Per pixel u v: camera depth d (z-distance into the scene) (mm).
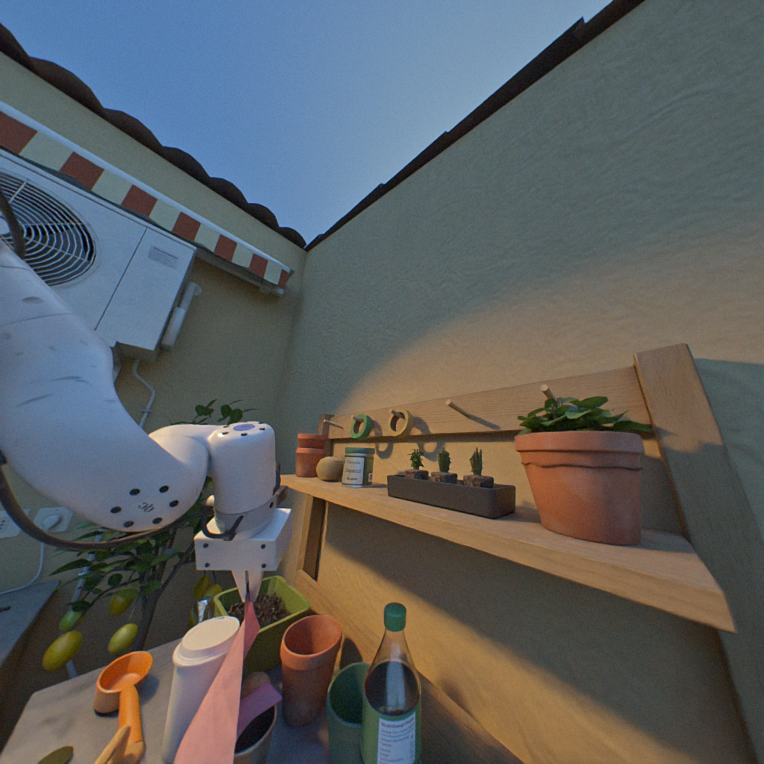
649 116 393
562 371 391
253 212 1653
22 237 199
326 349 1107
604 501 213
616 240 382
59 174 929
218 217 1428
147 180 1217
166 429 286
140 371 1070
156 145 1281
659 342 317
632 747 255
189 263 1063
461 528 252
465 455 476
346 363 933
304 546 723
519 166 561
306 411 1094
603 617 292
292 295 1683
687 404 253
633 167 391
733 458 255
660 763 241
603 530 211
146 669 434
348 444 783
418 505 342
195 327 1245
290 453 1105
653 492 289
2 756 324
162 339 1000
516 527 251
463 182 695
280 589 630
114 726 364
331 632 469
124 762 280
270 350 1501
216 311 1328
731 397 265
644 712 255
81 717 374
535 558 200
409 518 302
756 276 274
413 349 669
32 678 764
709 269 301
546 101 552
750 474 245
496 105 705
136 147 1210
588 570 176
